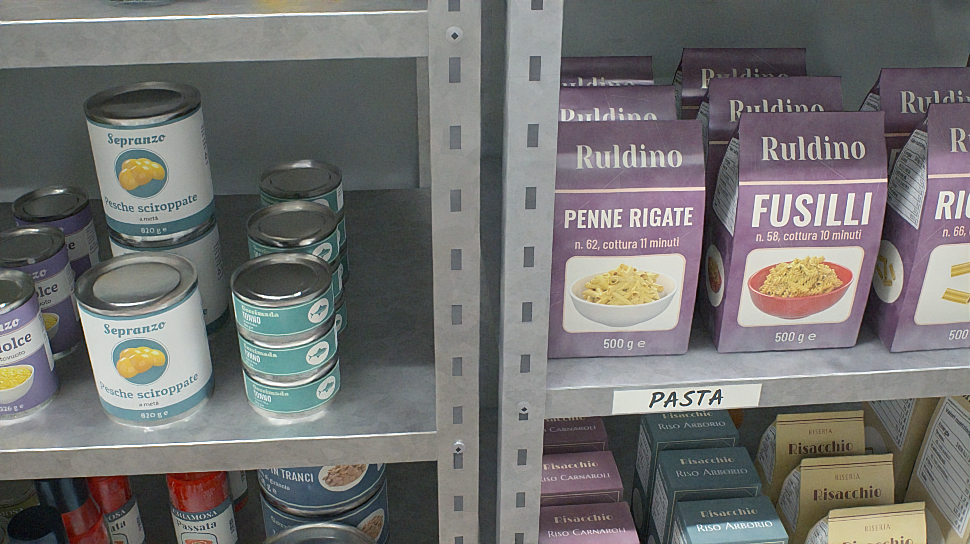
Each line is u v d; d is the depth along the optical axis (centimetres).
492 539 121.4
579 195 78.6
